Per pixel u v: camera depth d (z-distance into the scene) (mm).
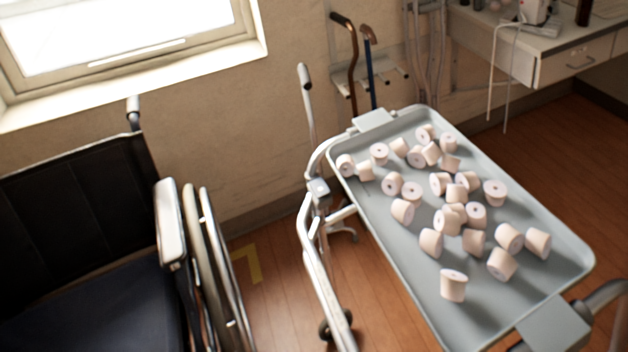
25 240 952
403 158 875
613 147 1894
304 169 1704
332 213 1642
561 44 1275
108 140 973
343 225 1587
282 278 1493
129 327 878
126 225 1051
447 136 883
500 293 607
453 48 1789
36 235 959
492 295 606
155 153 1393
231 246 1634
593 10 1454
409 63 1647
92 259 1037
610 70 2048
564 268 630
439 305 601
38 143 1221
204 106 1402
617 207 1612
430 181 796
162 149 1398
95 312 919
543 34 1334
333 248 1580
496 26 1430
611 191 1681
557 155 1886
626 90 1994
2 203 907
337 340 749
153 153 1389
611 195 1664
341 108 1656
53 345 866
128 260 1513
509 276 611
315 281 851
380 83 1697
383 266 1494
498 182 756
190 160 1460
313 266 769
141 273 984
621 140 1928
